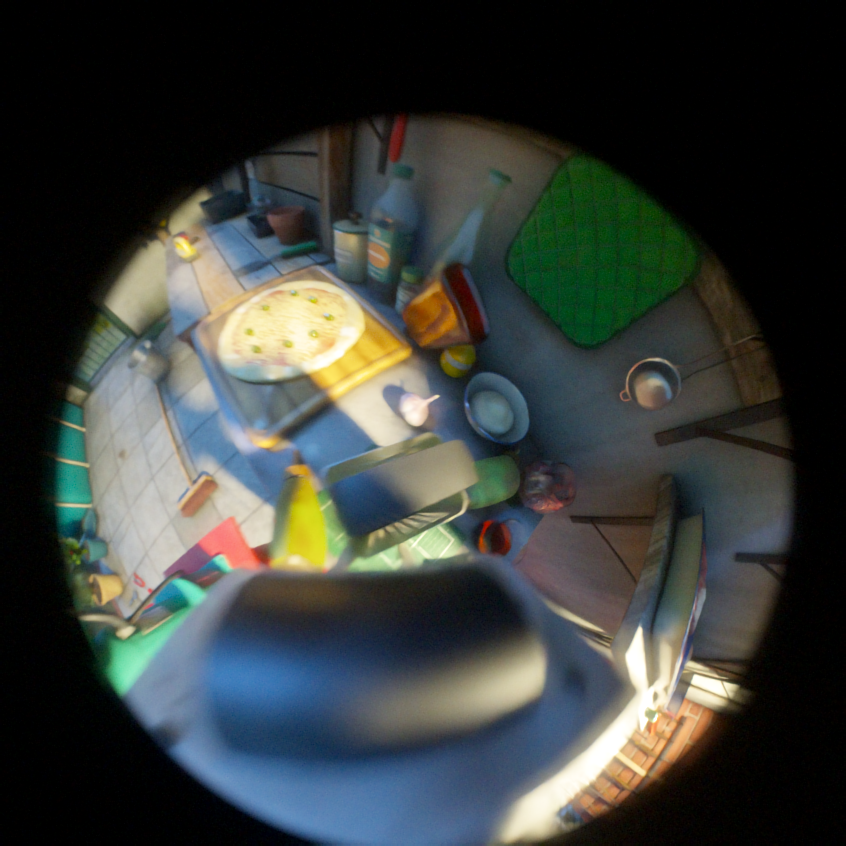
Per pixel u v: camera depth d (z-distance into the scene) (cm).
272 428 23.2
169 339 69.5
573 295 14.0
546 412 33.2
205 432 82.4
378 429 30.0
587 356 20.7
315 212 23.6
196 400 80.6
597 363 20.2
